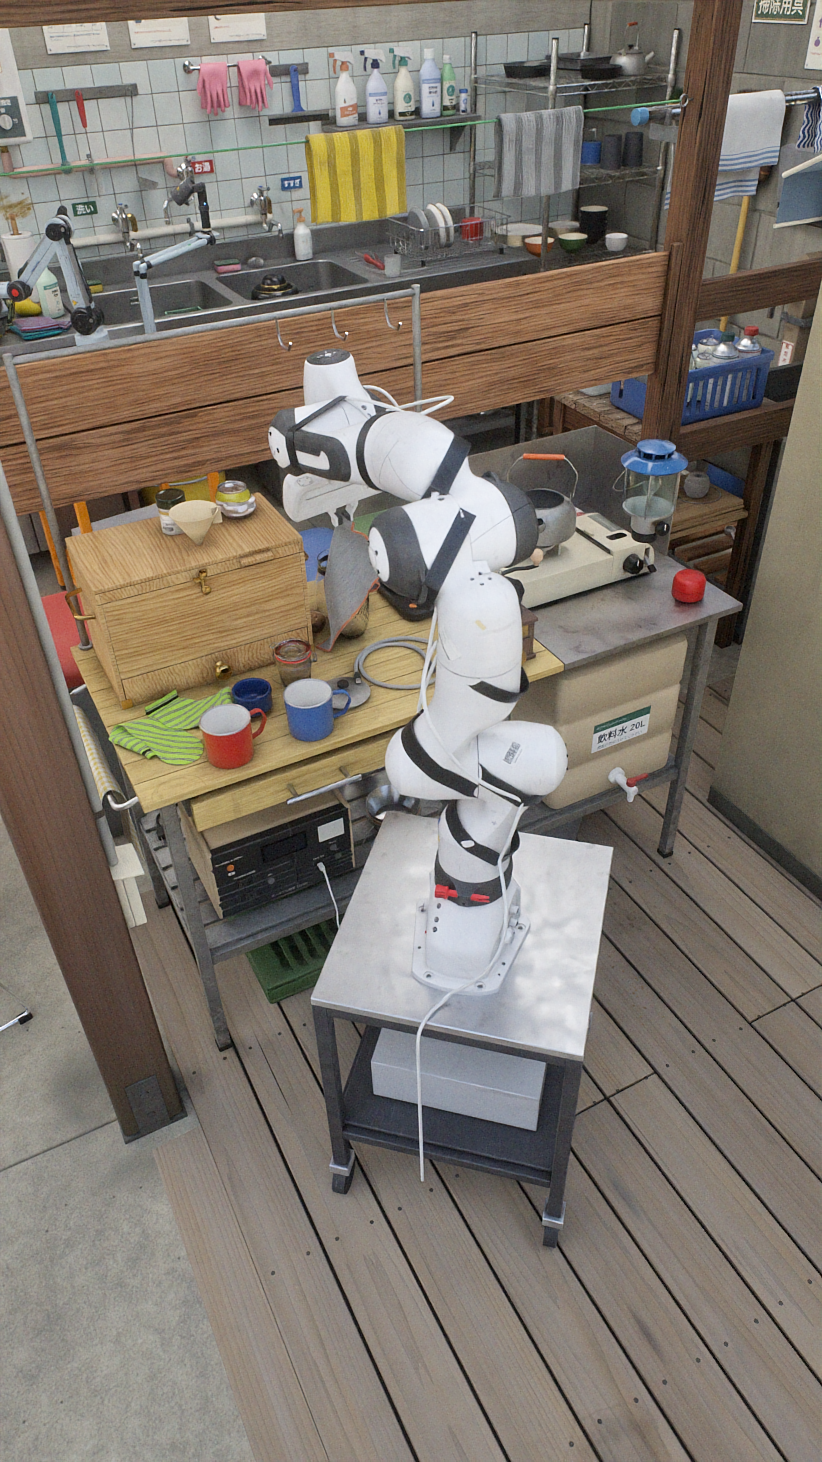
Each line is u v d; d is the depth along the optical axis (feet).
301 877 6.595
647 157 13.353
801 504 6.698
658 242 13.664
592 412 9.112
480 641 3.932
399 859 5.632
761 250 12.142
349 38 12.303
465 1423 5.073
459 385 7.105
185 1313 5.558
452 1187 6.044
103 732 7.902
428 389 7.007
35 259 9.727
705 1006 7.014
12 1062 6.869
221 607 5.844
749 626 7.519
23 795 4.586
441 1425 5.070
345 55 12.086
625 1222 5.848
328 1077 5.309
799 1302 5.474
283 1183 6.096
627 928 7.592
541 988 4.903
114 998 5.599
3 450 5.914
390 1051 5.596
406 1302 5.537
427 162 13.568
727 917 7.645
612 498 7.558
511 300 6.925
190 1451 5.043
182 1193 6.088
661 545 7.205
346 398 4.879
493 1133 5.541
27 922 7.872
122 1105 6.152
